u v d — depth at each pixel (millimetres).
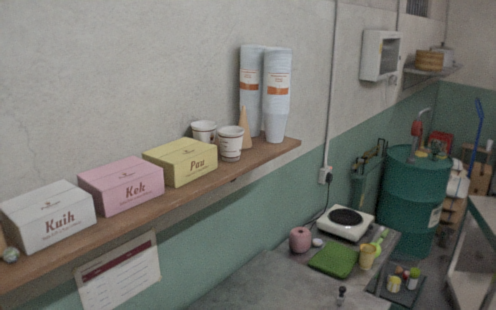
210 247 1433
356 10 1970
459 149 4605
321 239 1956
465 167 4373
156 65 1010
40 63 745
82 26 801
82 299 987
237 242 1580
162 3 965
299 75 1644
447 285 2604
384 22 2378
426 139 4708
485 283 2435
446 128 4639
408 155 2985
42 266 618
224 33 1193
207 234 1396
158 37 989
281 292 1487
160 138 1094
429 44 3658
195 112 1184
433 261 3017
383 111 2796
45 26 729
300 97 1700
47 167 823
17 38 686
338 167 2302
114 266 1061
